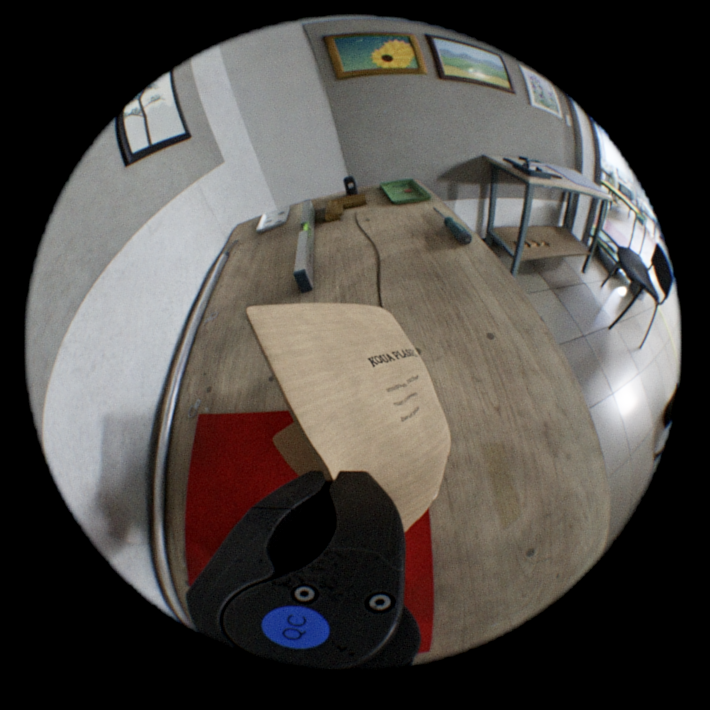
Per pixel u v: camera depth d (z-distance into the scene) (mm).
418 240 510
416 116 984
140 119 211
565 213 1381
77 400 187
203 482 278
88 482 150
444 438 181
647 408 653
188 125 445
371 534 69
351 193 710
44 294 113
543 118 778
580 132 661
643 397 714
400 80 785
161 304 434
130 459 266
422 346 350
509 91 681
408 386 192
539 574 123
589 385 948
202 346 449
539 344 307
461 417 278
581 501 161
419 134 1082
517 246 1263
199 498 263
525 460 224
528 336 319
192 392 384
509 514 193
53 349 142
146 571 149
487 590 139
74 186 110
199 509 252
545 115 745
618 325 1067
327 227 626
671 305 789
